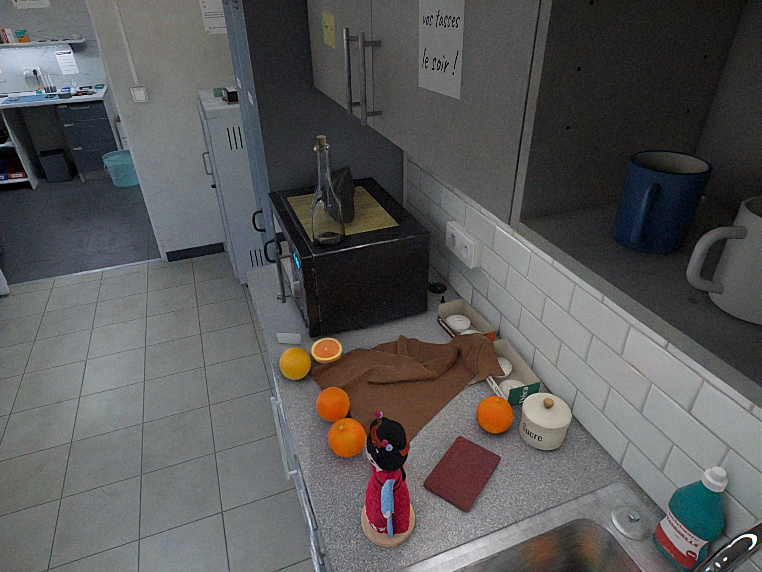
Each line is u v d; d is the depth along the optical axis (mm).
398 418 1118
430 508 934
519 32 552
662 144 651
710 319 448
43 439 2225
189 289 3258
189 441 2202
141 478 2045
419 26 768
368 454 799
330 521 915
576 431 1082
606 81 569
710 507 745
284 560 1750
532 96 554
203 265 3522
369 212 1422
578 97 566
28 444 2203
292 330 1403
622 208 555
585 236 589
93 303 3139
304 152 1594
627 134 621
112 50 2823
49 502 1959
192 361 2654
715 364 409
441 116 764
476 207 1325
